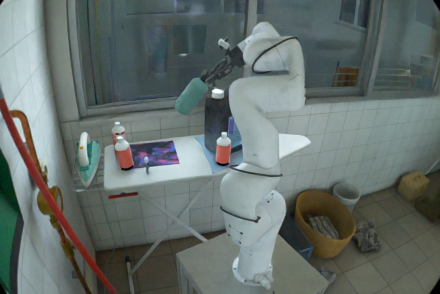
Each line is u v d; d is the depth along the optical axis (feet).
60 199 2.802
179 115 5.009
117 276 5.562
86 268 4.560
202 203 6.268
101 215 5.629
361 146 6.988
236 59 3.399
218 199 6.350
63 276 3.177
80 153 3.681
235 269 2.970
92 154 3.996
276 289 2.776
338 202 6.781
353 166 7.274
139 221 5.999
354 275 5.739
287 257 3.136
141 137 5.063
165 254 6.173
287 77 2.178
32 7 2.886
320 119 6.107
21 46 2.623
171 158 4.307
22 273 1.936
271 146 2.176
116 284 5.391
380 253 6.230
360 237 6.327
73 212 4.616
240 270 2.860
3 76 2.134
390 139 7.270
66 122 4.510
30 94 2.986
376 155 7.389
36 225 2.654
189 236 6.664
